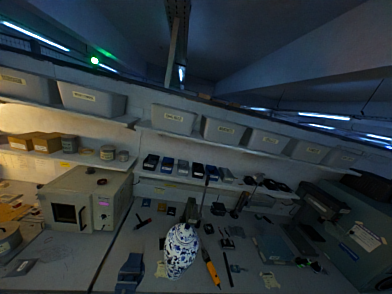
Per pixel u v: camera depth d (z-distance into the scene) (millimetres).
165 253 682
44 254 726
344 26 1198
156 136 1066
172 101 983
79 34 2001
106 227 892
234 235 1112
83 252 776
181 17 801
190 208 949
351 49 1110
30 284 617
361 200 1051
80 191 766
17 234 713
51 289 618
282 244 1067
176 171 1055
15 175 1105
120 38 3111
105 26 2525
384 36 931
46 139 831
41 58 827
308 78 1451
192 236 681
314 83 1524
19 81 657
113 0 1927
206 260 863
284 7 1324
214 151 1158
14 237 698
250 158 1214
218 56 2959
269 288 832
